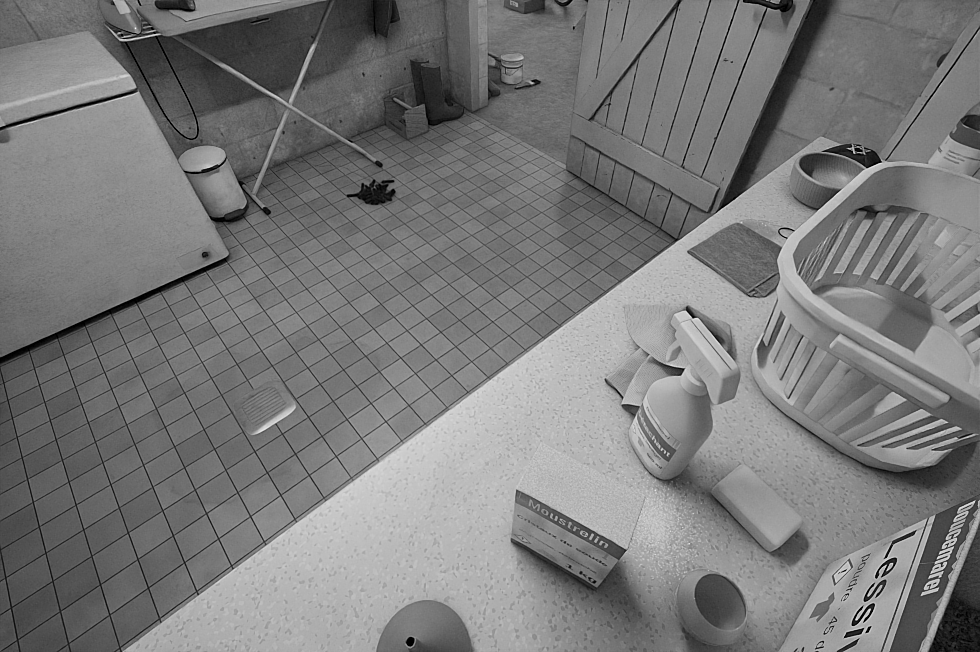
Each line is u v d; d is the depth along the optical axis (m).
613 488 0.441
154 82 2.159
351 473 1.553
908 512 0.595
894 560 0.424
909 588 0.371
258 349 1.885
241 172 2.650
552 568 0.551
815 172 1.055
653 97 2.058
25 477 1.541
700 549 0.565
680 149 2.071
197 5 1.929
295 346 1.896
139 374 1.805
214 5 1.930
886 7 1.435
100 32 1.945
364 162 2.791
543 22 4.368
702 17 1.741
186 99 2.279
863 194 0.726
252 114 2.513
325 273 2.172
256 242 2.314
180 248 2.018
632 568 0.552
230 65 2.317
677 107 1.991
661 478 0.615
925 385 0.475
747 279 0.854
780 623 0.516
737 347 0.765
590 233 2.367
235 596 0.532
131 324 1.968
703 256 0.894
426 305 2.044
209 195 2.301
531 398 0.701
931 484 0.618
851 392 0.705
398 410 1.707
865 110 1.597
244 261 2.224
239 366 1.831
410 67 2.971
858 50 1.532
